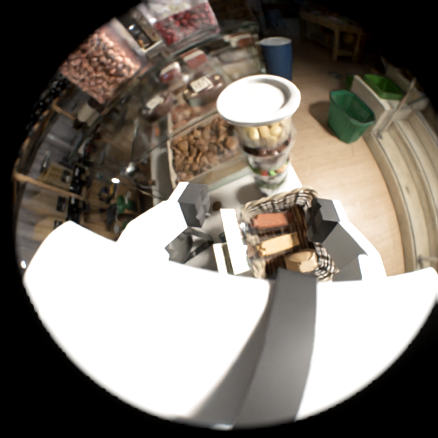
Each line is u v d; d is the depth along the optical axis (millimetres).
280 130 197
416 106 460
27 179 342
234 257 276
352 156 1178
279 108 154
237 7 1256
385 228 934
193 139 602
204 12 97
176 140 590
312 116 1402
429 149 511
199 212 72
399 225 865
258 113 161
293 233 423
